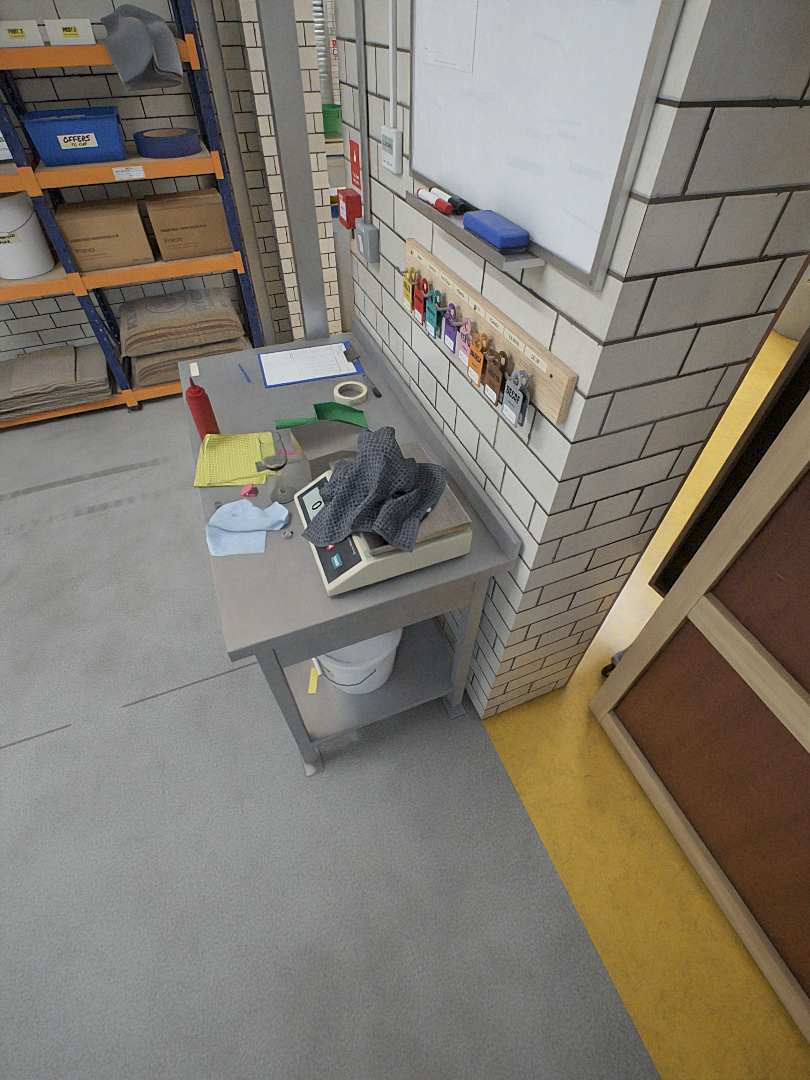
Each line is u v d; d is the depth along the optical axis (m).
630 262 0.612
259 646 0.968
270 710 1.761
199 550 2.255
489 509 1.132
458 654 1.475
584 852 1.478
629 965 1.301
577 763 1.653
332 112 3.845
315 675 1.639
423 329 1.274
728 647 1.107
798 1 0.465
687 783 1.407
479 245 0.776
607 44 0.536
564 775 1.627
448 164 0.915
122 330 2.705
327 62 9.128
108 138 2.168
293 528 1.163
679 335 0.739
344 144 1.440
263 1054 1.178
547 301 0.780
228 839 1.488
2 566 2.176
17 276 2.388
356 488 1.028
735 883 1.326
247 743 1.682
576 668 1.749
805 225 0.677
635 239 0.593
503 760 1.657
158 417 2.947
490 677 1.531
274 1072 1.158
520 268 0.747
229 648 0.950
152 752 1.655
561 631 1.426
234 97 2.539
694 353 0.781
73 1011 1.220
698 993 1.262
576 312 0.726
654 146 0.534
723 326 0.762
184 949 1.310
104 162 2.222
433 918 1.367
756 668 1.051
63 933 1.326
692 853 1.431
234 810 1.542
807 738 0.978
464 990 1.265
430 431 1.348
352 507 1.044
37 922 1.340
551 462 0.896
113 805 1.544
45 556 2.218
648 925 1.359
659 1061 1.177
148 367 2.859
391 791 1.587
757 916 1.278
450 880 1.428
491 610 1.370
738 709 1.158
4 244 2.275
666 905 1.391
